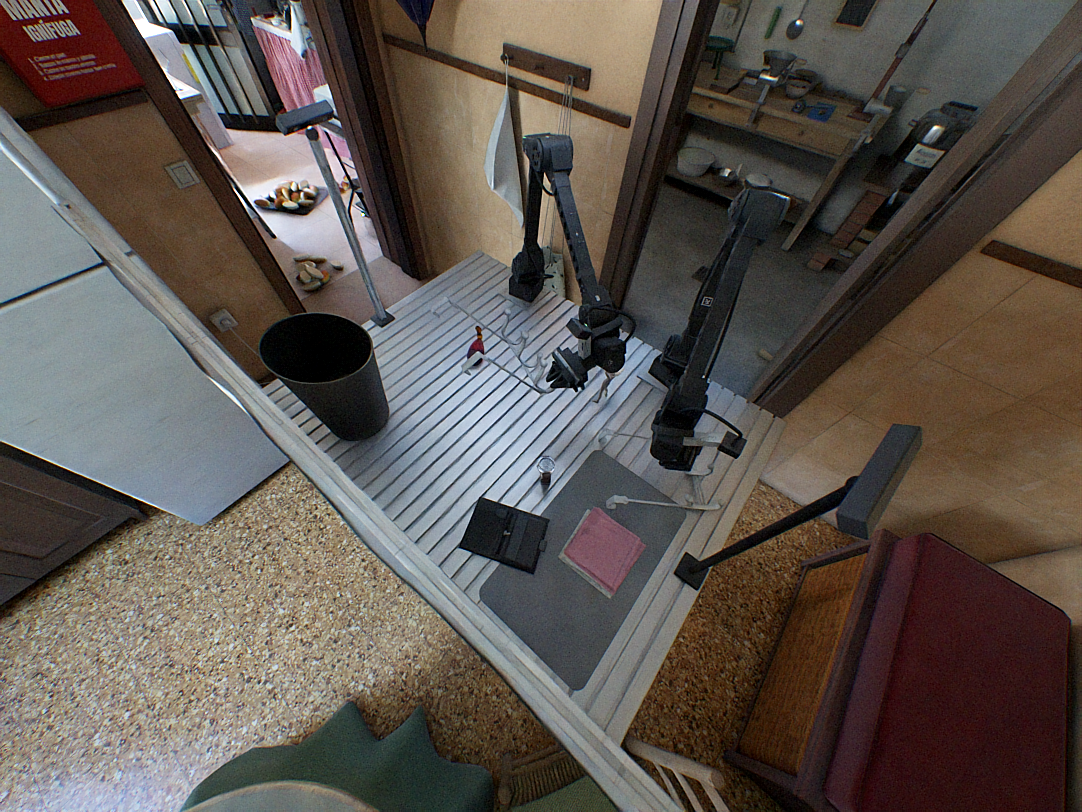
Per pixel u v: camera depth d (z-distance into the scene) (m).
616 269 1.758
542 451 1.054
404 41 1.716
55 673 1.464
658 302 2.761
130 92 1.300
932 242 1.017
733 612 1.652
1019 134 0.880
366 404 0.929
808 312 2.750
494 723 1.421
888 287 1.139
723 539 0.934
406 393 1.148
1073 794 0.919
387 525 0.366
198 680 1.466
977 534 1.442
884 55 2.541
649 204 1.543
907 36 2.435
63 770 1.316
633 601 0.849
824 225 3.321
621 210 1.544
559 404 1.143
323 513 1.837
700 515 0.975
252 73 3.671
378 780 1.004
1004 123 0.929
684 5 1.050
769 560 1.778
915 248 1.072
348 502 0.377
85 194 1.353
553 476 1.013
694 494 0.996
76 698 1.425
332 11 1.699
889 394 1.334
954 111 2.212
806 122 2.555
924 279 1.075
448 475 1.005
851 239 2.851
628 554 0.897
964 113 2.197
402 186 2.269
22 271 0.922
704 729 1.430
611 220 1.616
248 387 0.456
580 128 1.454
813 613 1.468
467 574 0.872
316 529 1.795
